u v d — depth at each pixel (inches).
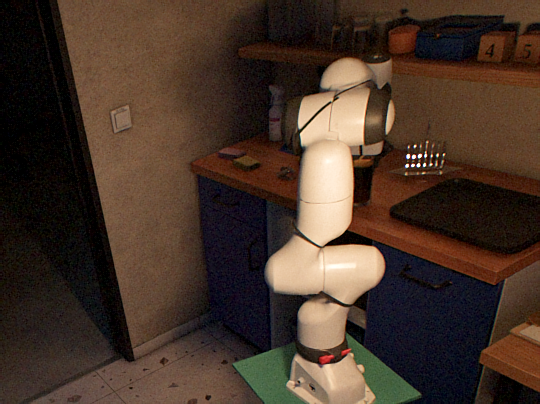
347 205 47.67
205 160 95.56
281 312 97.50
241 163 88.68
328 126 46.45
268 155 91.30
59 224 176.12
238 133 101.27
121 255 102.84
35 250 165.63
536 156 67.01
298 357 58.72
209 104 96.13
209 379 106.36
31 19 251.04
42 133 258.09
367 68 47.95
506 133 68.83
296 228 50.29
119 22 83.57
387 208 70.37
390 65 58.14
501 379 58.18
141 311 110.92
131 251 103.36
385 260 69.38
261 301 97.03
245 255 95.32
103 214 97.36
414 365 72.59
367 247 51.12
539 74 54.86
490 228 61.09
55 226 175.63
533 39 56.32
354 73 47.18
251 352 109.65
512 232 59.66
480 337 62.31
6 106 263.73
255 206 87.27
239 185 86.88
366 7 77.67
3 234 179.72
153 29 86.17
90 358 119.54
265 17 93.04
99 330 126.79
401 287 69.00
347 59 47.60
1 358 126.81
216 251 102.88
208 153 100.57
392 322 72.74
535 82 55.39
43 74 264.06
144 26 85.39
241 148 96.14
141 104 90.97
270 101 100.98
